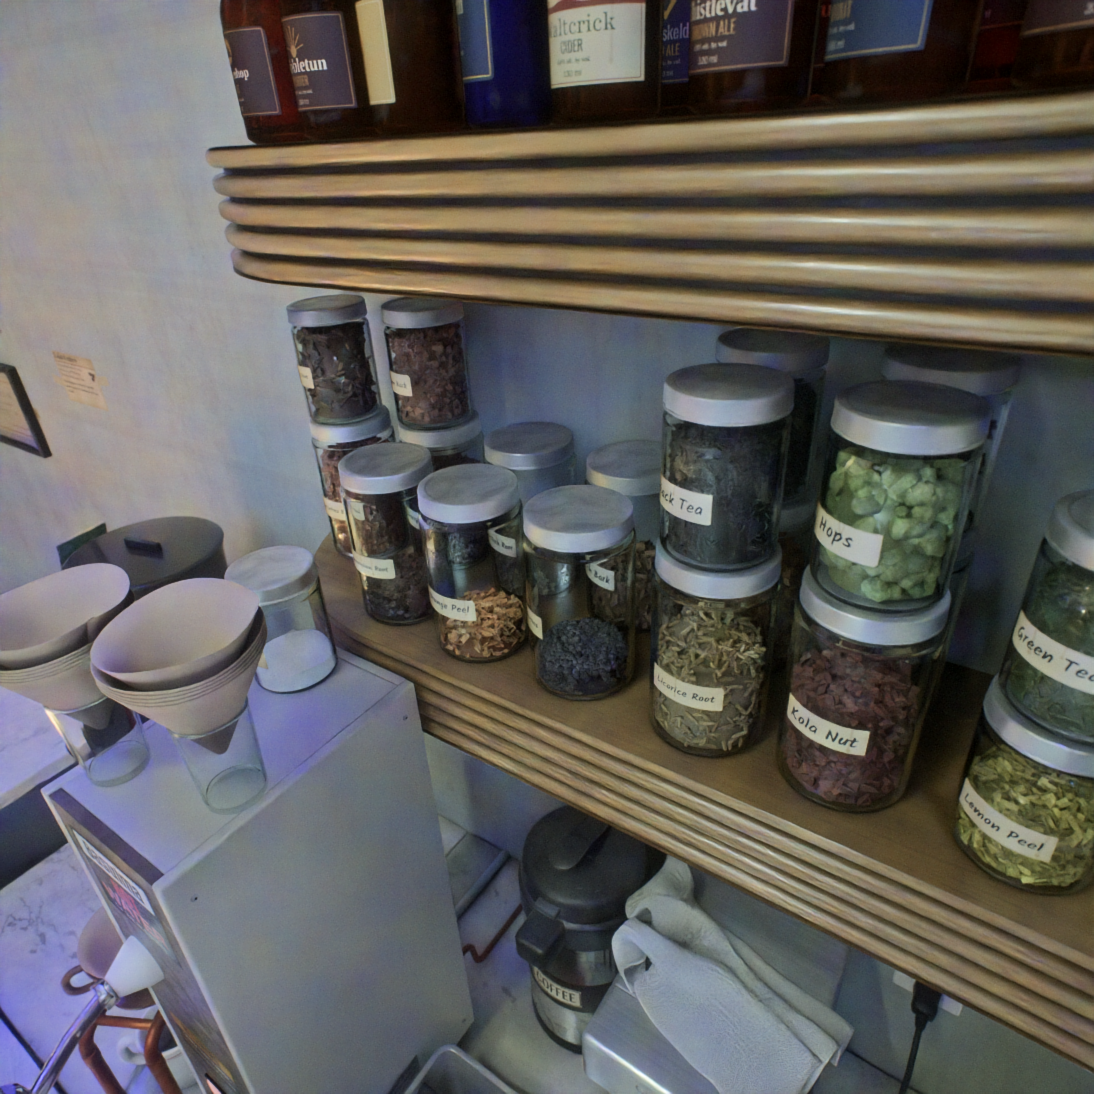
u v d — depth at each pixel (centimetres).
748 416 45.5
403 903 81.9
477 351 84.1
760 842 57.4
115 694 50.8
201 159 96.7
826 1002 76.7
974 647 66.0
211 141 94.1
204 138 94.6
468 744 74.6
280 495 121.5
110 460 153.7
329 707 71.4
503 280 47.9
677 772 58.5
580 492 64.2
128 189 108.7
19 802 160.6
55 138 113.6
